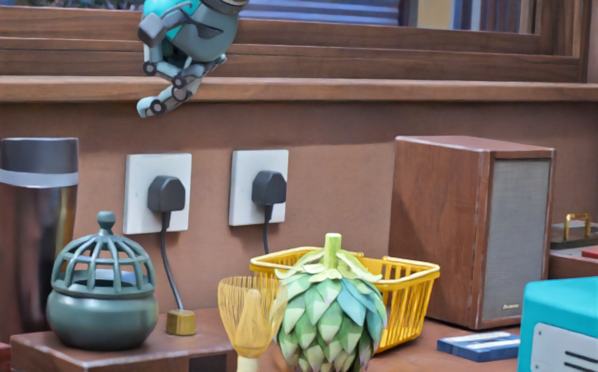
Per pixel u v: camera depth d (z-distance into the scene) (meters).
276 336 1.451
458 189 1.709
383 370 1.500
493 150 1.673
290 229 1.862
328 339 1.398
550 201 1.745
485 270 1.691
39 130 1.584
